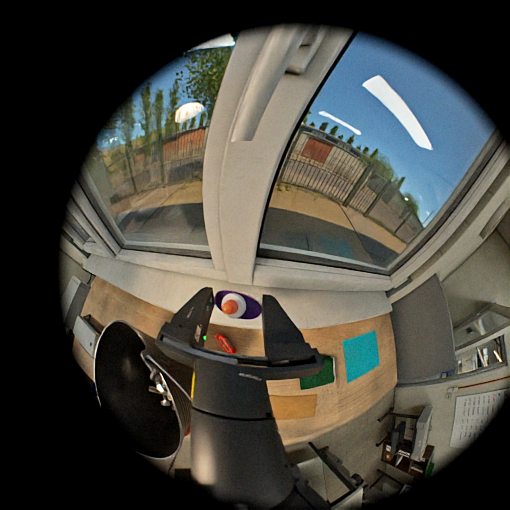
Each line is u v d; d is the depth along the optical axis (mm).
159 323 192
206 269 247
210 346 275
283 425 167
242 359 71
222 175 83
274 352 76
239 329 356
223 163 72
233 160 73
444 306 288
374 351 468
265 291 333
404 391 763
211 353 63
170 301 188
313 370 78
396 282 413
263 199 123
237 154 69
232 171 84
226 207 119
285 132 59
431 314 368
